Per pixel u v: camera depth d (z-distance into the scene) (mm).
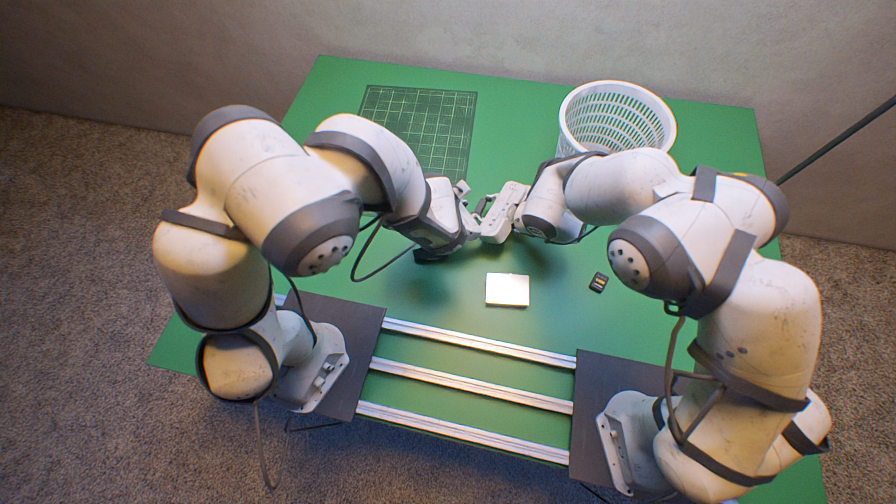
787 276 348
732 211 380
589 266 1010
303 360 747
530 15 1159
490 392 847
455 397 872
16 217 2096
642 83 1291
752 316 352
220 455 1531
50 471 1524
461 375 894
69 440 1574
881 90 1134
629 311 951
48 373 1702
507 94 1311
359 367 875
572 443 791
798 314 336
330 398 846
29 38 1796
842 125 1270
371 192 438
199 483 1489
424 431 842
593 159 586
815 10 981
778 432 407
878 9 949
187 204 2100
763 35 1064
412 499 1443
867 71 1092
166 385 1662
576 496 1431
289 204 335
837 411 1533
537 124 1244
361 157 386
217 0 1361
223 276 369
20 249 2002
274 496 1461
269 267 479
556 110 1270
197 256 346
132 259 1953
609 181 471
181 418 1599
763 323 348
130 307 1833
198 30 1514
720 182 413
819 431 460
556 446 821
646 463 690
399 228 549
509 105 1287
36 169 2250
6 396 1662
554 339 925
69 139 2352
